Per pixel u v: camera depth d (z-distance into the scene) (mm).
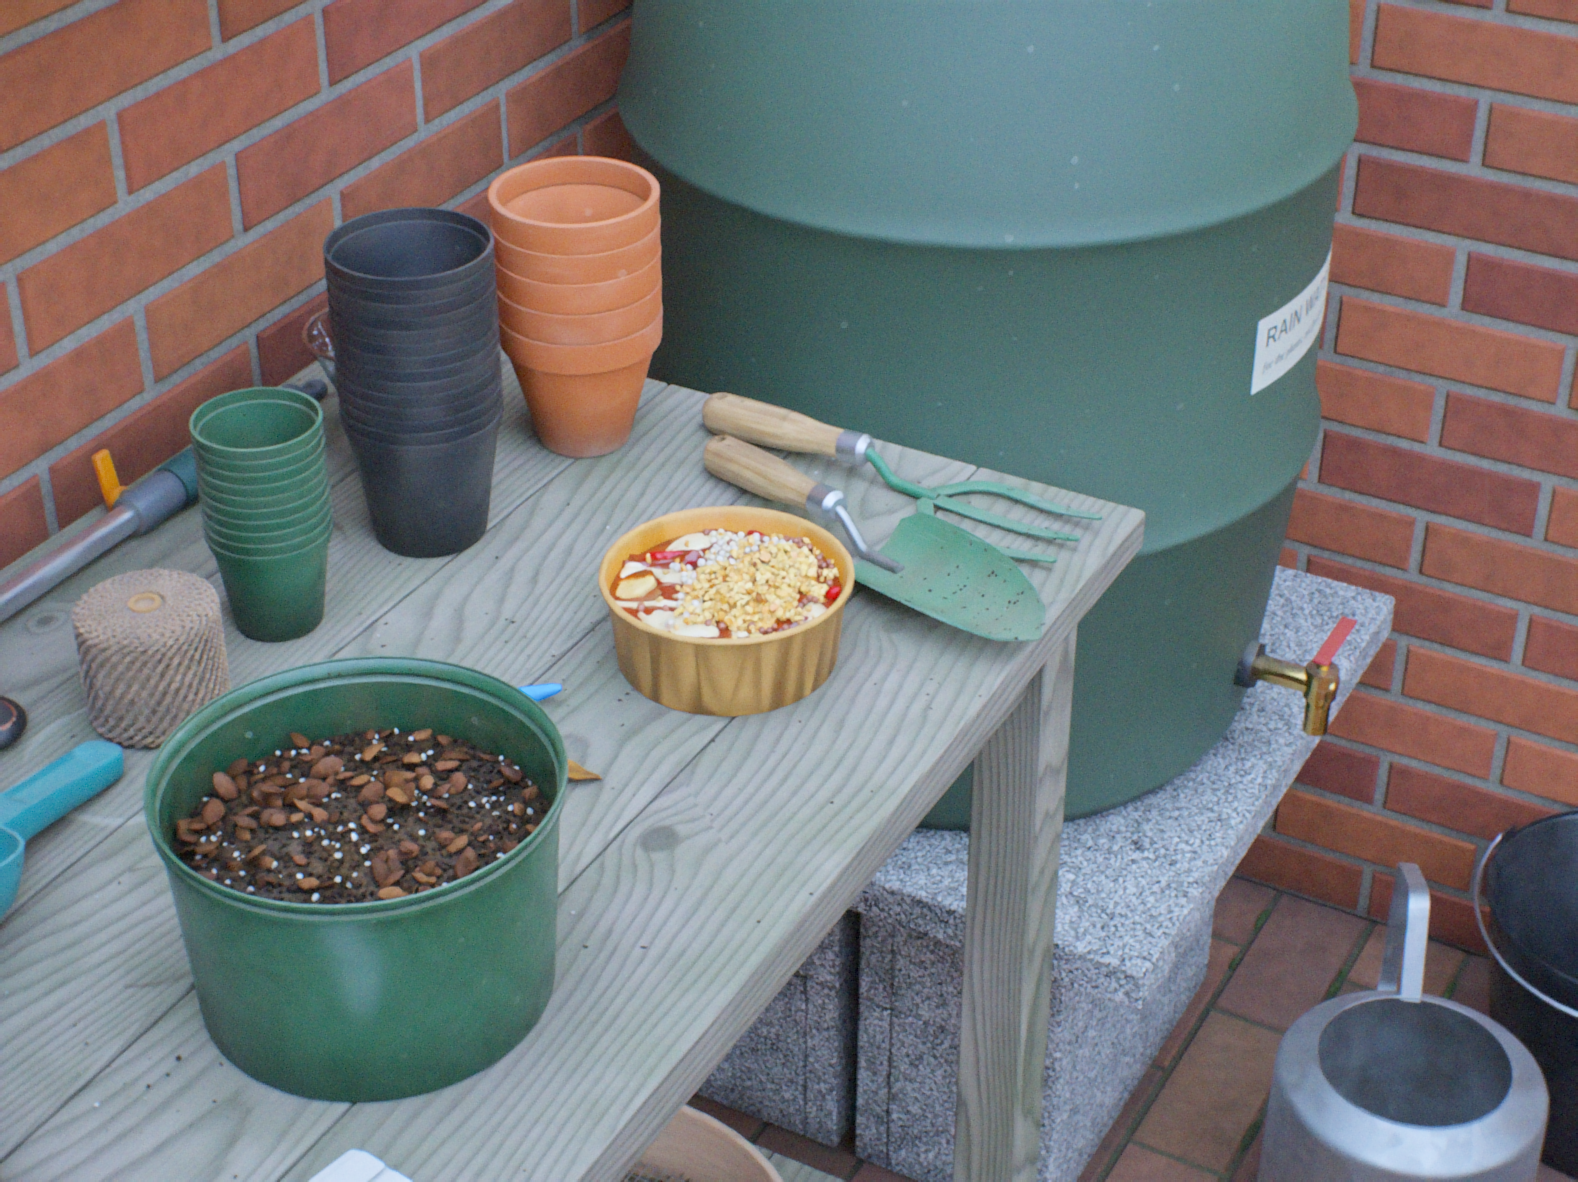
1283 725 2273
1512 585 2443
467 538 1675
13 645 1592
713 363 1983
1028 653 1589
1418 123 2276
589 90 2184
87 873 1408
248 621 1585
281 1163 1229
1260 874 2750
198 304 1811
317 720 1355
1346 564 2524
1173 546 1986
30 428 1695
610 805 1458
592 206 1760
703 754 1498
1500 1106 2155
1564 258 2271
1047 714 1748
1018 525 1696
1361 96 2289
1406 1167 2121
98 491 1768
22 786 1424
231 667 1572
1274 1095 2222
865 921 2275
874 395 1907
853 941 2336
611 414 1757
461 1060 1264
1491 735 2531
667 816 1449
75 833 1438
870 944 2285
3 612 1595
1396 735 2584
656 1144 2109
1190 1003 2604
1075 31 1761
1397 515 2470
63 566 1633
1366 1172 2134
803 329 1905
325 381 1873
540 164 1745
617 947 1357
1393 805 2625
